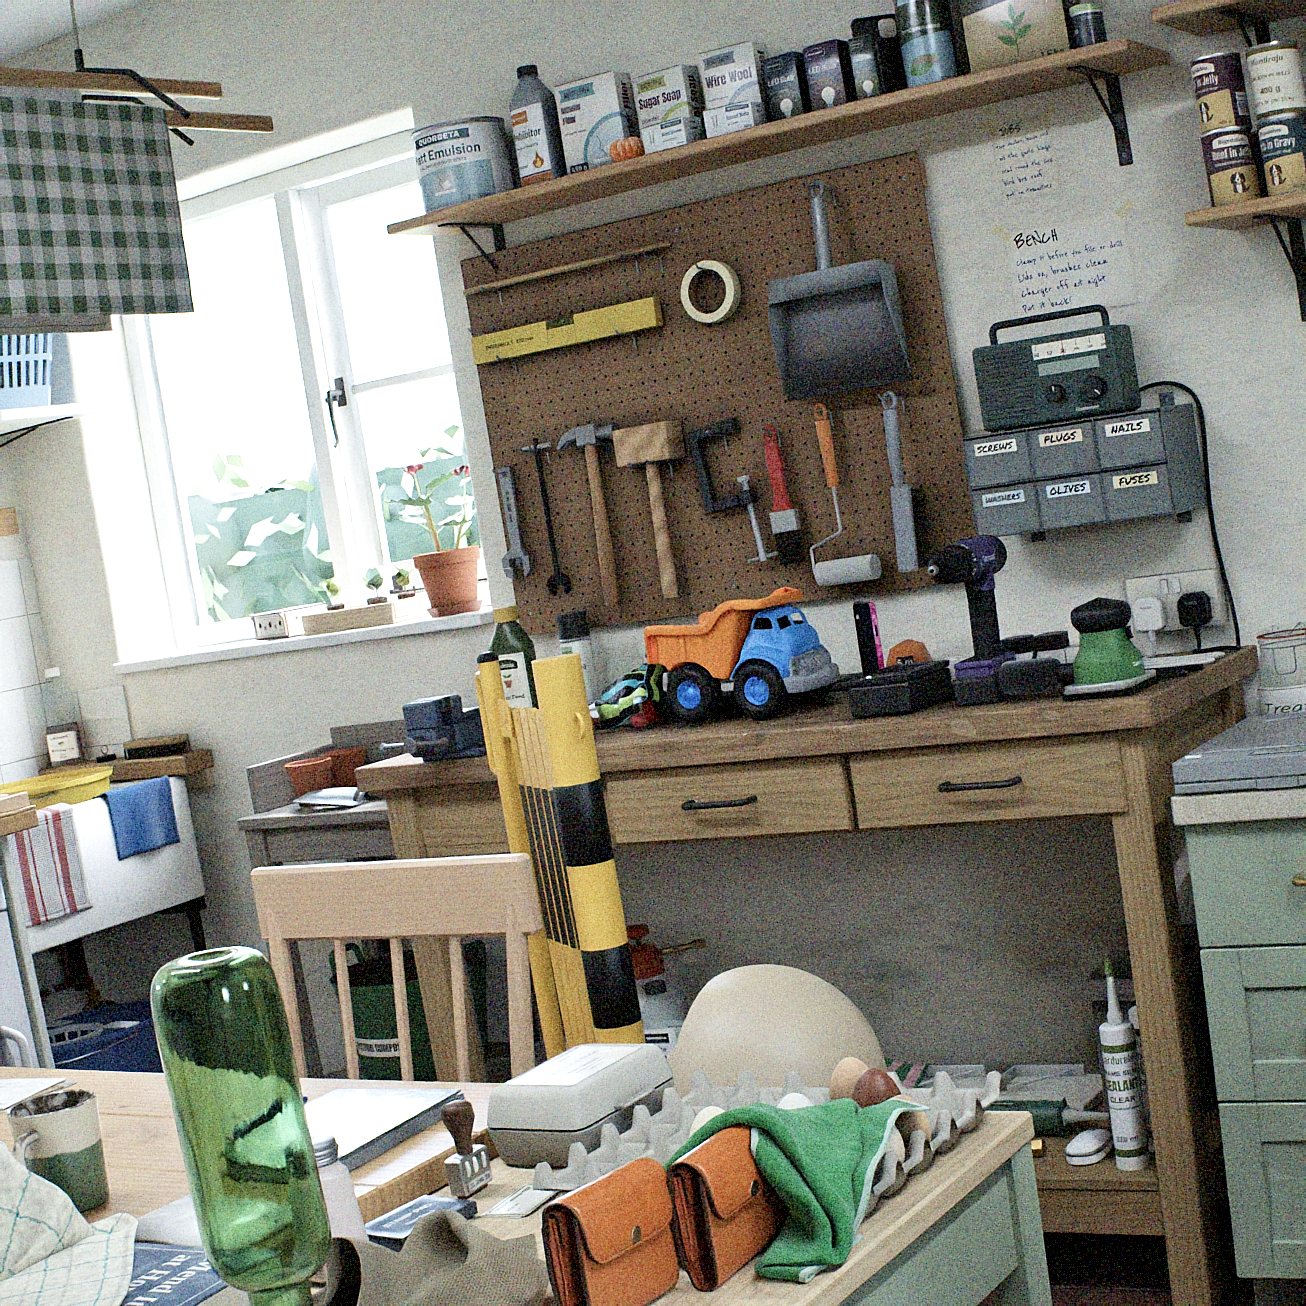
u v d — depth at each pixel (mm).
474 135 3695
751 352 3632
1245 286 3203
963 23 3242
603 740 3408
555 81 3767
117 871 4234
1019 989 3605
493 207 3649
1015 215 3374
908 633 3599
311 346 4374
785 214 3554
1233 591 3299
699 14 3599
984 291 3424
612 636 3906
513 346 3840
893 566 3565
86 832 4173
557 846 2774
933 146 3426
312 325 4375
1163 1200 2992
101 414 4574
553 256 3803
